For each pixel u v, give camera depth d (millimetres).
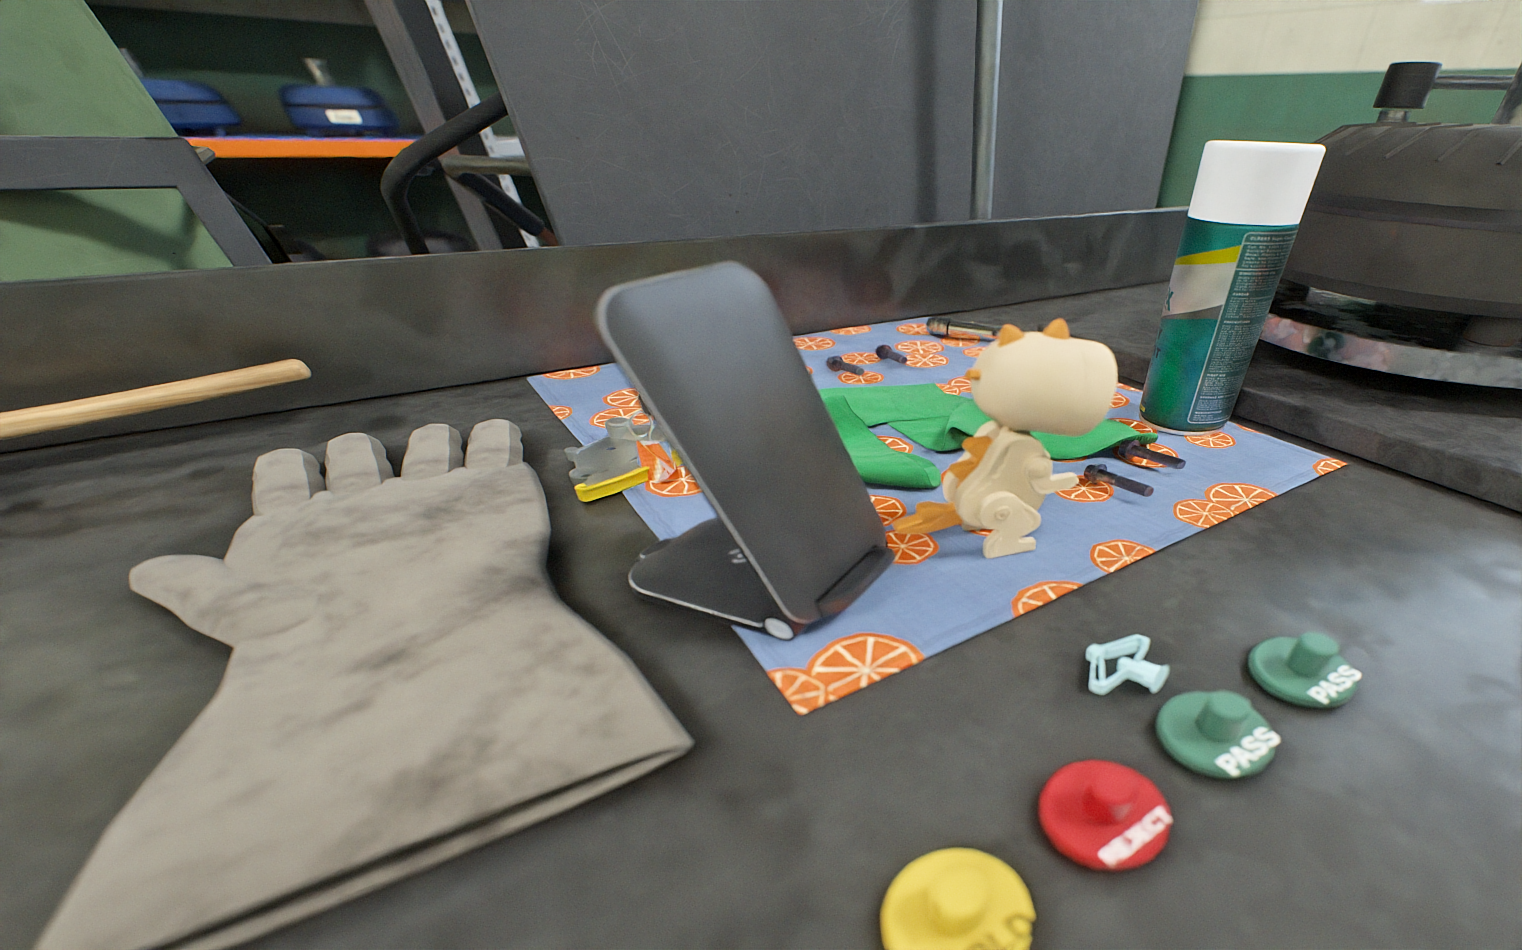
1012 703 237
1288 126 2546
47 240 395
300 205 2056
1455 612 290
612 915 171
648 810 197
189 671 238
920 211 696
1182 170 2941
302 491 320
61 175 375
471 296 456
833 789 205
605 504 347
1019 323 678
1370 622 282
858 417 407
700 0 492
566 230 527
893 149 641
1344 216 418
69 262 404
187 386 371
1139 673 242
